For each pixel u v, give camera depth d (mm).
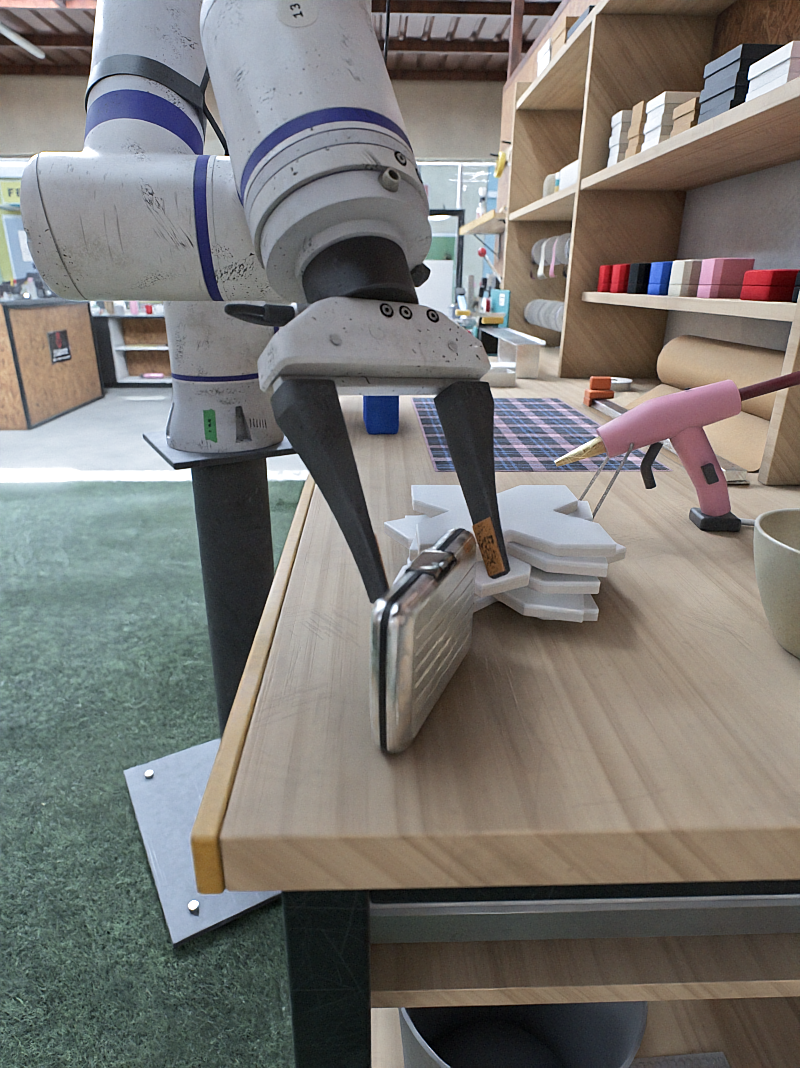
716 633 395
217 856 252
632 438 531
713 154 921
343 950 302
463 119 6348
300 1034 324
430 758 290
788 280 747
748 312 760
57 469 3974
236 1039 991
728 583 460
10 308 4714
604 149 1264
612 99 1233
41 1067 959
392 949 398
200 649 2035
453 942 402
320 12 329
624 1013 688
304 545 522
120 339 6921
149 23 479
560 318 1647
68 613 2252
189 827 1353
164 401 6198
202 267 456
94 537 2924
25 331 4947
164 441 1106
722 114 766
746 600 436
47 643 2060
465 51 5419
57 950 1121
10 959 1112
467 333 360
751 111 708
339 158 310
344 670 355
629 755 293
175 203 435
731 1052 841
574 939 404
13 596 2382
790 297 754
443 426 364
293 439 306
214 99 6226
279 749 295
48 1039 993
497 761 289
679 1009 891
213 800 267
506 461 764
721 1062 830
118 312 6636
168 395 6518
